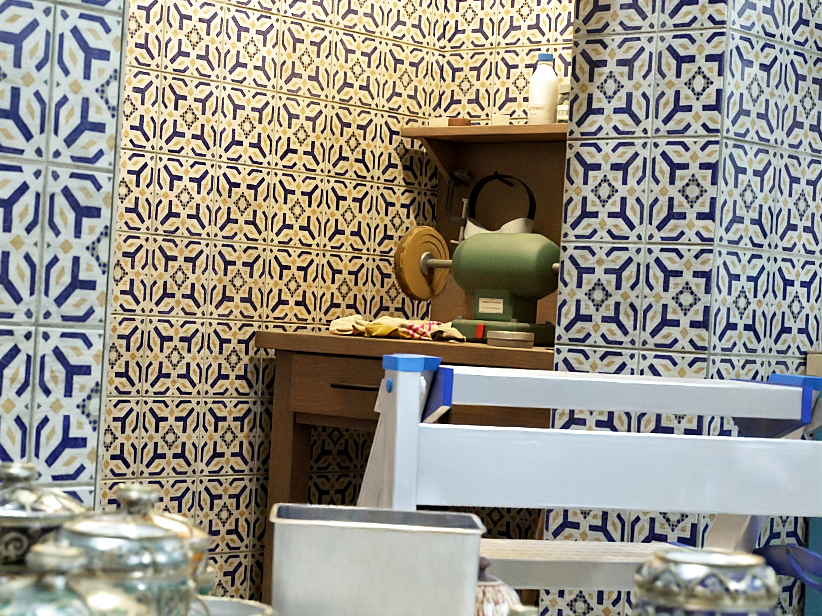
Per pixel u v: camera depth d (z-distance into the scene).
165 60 3.567
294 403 3.683
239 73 3.711
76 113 1.816
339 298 3.948
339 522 1.419
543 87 3.854
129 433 3.540
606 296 2.776
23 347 1.781
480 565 1.486
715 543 2.275
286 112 3.811
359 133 3.972
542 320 3.936
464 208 4.043
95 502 1.853
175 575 1.017
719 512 2.006
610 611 2.748
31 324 1.790
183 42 3.599
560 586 2.155
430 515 1.422
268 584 3.734
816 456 2.042
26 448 1.788
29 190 1.780
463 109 4.117
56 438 1.814
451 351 3.416
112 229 1.855
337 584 1.311
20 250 1.775
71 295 1.821
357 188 3.975
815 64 2.849
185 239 3.624
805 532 2.883
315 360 3.651
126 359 3.527
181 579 1.026
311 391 3.655
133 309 3.535
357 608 1.312
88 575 1.001
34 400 1.794
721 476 2.010
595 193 2.797
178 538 1.039
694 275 2.679
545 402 1.985
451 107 4.140
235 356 3.733
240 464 3.756
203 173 3.650
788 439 2.134
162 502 3.607
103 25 1.837
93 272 1.839
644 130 2.744
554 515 2.820
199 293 3.657
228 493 3.734
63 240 1.811
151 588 1.007
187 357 3.640
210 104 3.656
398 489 1.894
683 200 2.696
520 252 3.717
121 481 3.530
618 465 1.978
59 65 1.799
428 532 1.313
